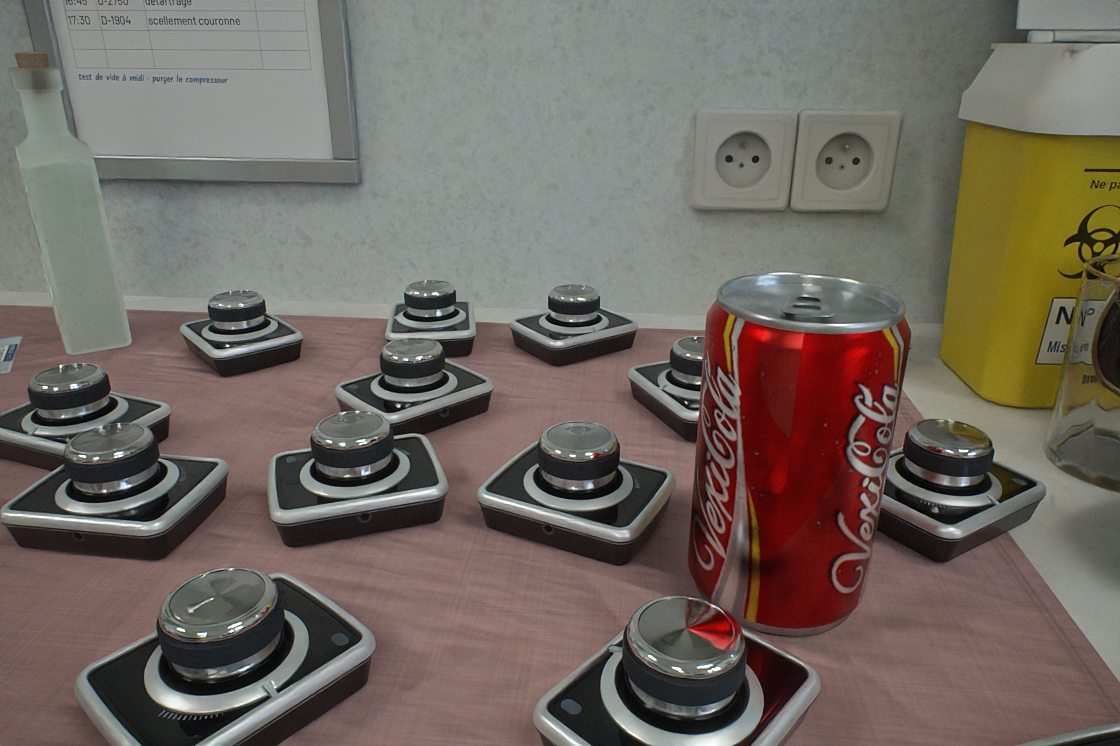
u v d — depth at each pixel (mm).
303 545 340
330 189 630
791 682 245
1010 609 306
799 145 574
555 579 322
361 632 264
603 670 248
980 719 256
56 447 385
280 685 242
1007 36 545
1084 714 258
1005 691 267
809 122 567
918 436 349
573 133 596
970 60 553
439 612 303
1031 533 356
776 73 568
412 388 440
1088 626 299
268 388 498
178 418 458
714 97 577
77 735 249
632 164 600
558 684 243
